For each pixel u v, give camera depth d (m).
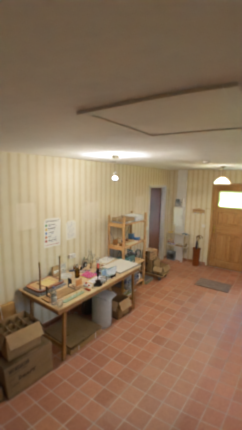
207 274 5.635
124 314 3.839
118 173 4.592
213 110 0.984
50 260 3.454
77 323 3.409
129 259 4.519
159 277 5.238
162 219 6.500
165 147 2.208
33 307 3.146
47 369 2.562
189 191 6.325
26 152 2.820
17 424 1.898
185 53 0.545
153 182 5.791
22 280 3.101
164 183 6.297
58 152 2.796
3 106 0.987
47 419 1.990
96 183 4.103
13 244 2.949
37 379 2.449
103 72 0.670
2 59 0.574
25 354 2.339
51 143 2.087
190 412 2.093
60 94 0.857
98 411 2.114
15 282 3.017
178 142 1.903
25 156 2.963
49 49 0.536
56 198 3.432
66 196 3.582
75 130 1.515
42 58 0.580
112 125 1.297
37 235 3.230
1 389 2.119
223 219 5.893
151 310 4.023
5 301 2.918
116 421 2.009
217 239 6.031
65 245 3.664
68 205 3.632
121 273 3.627
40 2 0.369
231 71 0.621
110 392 2.351
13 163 2.842
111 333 3.380
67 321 3.450
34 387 2.360
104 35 0.481
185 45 0.509
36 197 3.158
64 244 3.645
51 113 1.116
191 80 0.705
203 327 3.528
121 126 1.318
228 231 5.838
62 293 2.920
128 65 0.623
